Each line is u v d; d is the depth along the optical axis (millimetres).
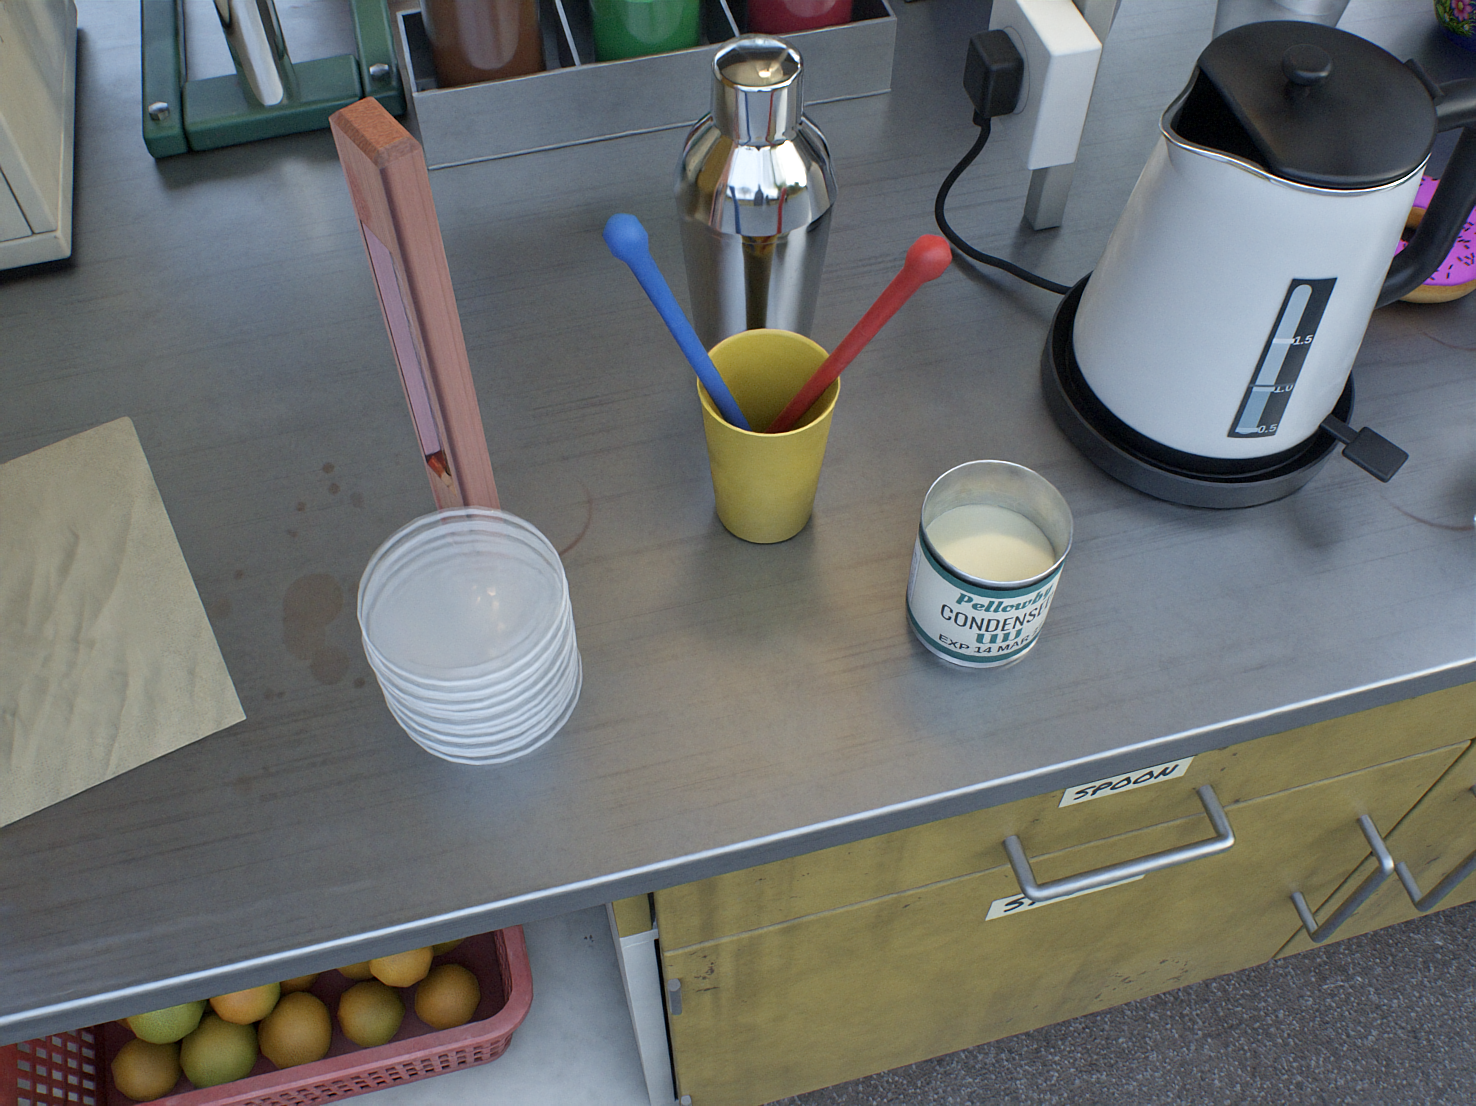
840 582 775
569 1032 1180
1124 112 1002
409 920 667
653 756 716
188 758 714
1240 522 799
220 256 917
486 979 1201
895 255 918
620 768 712
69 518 797
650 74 950
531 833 692
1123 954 1076
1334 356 736
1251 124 657
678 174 729
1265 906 1075
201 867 681
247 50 928
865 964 923
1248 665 746
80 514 798
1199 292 710
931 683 740
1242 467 790
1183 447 783
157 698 732
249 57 933
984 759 715
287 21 1061
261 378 858
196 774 709
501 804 701
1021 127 835
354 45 1044
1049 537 732
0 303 894
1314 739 803
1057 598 770
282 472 817
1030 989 1087
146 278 906
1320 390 755
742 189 702
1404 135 651
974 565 726
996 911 903
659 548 788
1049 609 766
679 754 717
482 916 674
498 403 847
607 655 749
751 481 736
